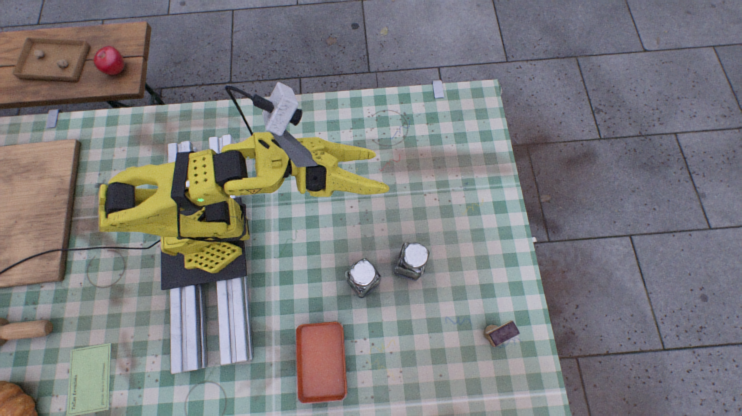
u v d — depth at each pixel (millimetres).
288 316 625
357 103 745
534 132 1521
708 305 1309
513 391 586
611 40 1648
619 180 1453
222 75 1629
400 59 1639
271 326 621
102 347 615
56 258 645
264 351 610
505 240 657
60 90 1086
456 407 580
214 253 594
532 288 632
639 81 1584
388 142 718
